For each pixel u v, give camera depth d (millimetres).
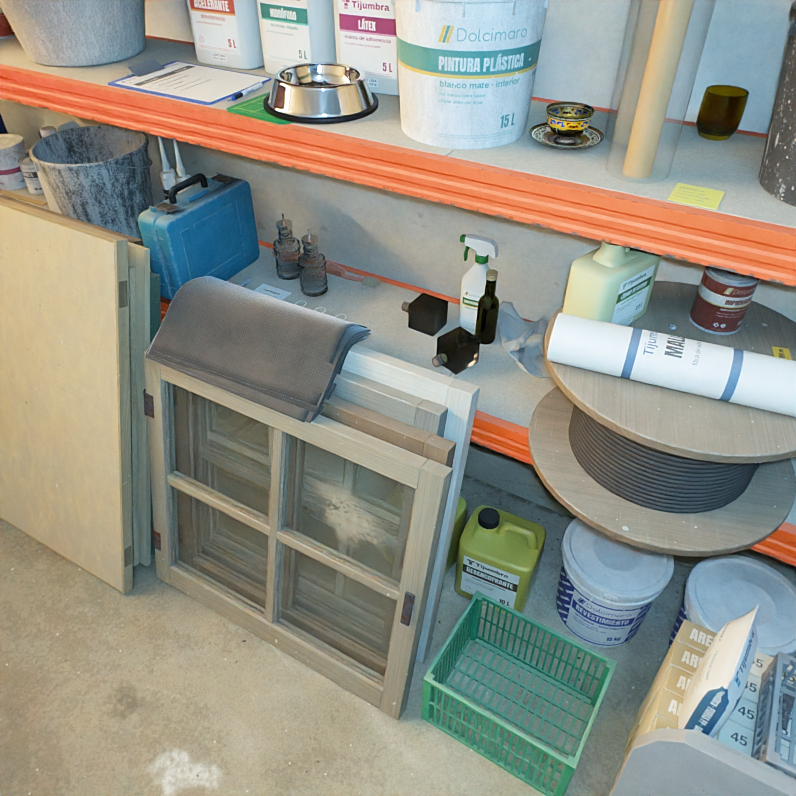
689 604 1762
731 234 1044
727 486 1278
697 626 1523
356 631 1934
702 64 1386
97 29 1664
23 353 1976
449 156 1243
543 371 1683
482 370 1692
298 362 1615
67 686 1896
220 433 1995
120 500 1964
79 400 1913
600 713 1831
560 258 1802
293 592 1963
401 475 1492
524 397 1611
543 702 1855
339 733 1794
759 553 2022
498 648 1968
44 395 1989
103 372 1822
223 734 1794
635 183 1145
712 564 1846
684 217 1065
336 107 1378
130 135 2220
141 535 2154
